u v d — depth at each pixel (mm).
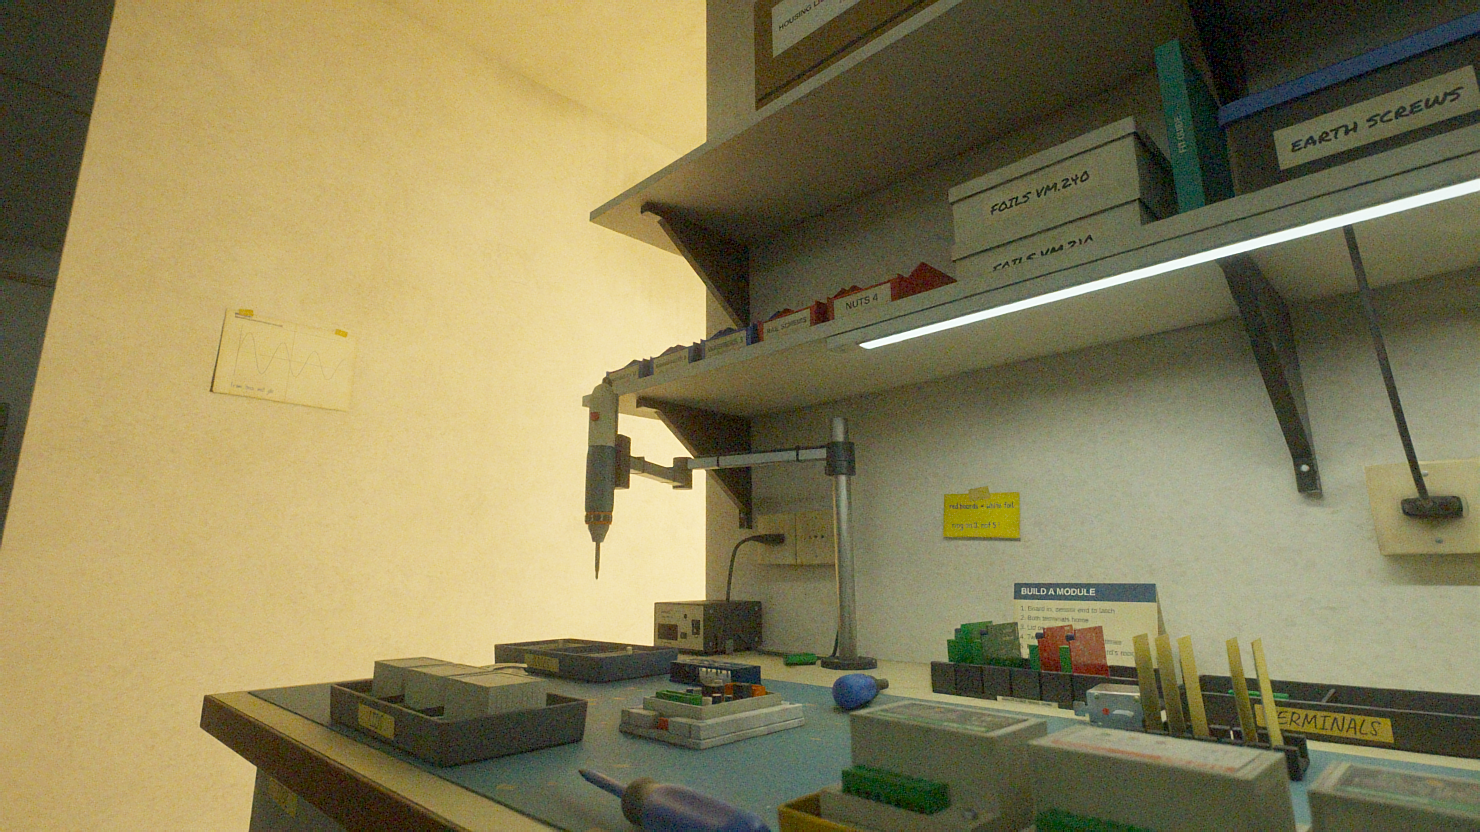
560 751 527
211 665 1629
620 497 2489
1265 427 782
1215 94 866
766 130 1034
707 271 1310
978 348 920
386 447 1971
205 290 1736
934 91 953
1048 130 1008
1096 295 744
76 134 2807
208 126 1795
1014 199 786
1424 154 508
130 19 1717
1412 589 682
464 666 637
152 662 1559
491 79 2394
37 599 1451
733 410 1262
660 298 2768
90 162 1621
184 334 1692
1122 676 725
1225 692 680
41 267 3764
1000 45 870
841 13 953
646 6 2198
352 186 2019
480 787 441
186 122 1764
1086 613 820
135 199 1668
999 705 699
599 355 2523
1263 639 755
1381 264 674
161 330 1663
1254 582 768
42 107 2643
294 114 1942
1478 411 669
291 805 636
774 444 1283
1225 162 781
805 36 994
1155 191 736
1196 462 822
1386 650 689
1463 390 678
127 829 1489
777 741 552
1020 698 707
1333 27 793
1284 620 746
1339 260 664
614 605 2402
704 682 827
